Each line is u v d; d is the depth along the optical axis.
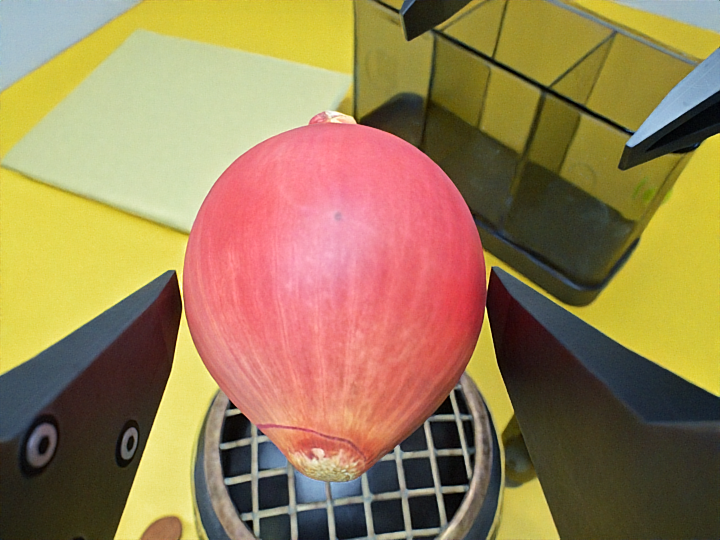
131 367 0.101
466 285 0.113
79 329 0.097
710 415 0.077
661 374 0.086
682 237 0.514
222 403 0.255
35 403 0.078
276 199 0.107
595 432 0.087
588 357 0.090
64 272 0.477
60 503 0.082
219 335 0.108
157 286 0.114
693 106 0.122
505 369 0.118
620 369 0.087
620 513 0.083
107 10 0.678
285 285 0.102
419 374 0.109
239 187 0.113
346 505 0.313
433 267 0.107
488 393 0.424
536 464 0.108
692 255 0.502
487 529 0.251
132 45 0.619
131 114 0.558
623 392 0.081
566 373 0.094
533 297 0.111
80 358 0.089
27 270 0.477
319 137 0.118
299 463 0.109
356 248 0.102
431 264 0.107
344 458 0.107
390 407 0.108
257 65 0.585
